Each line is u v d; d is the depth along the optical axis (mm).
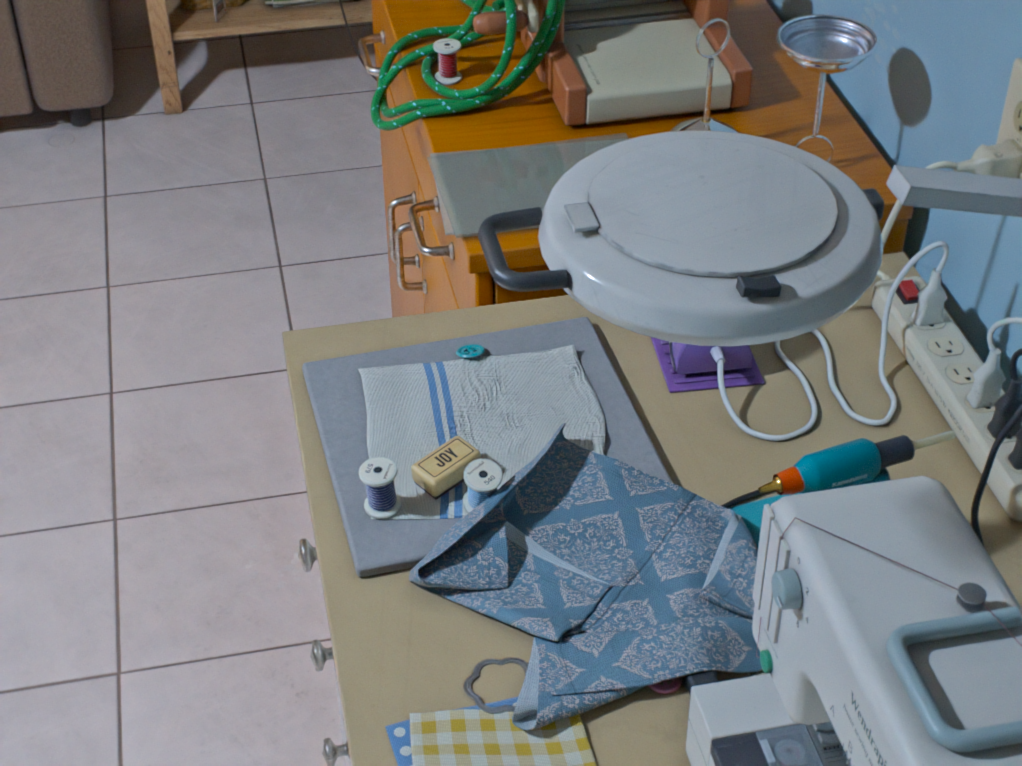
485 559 1296
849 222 845
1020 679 864
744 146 897
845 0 1830
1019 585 1296
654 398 1480
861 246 831
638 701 1204
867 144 1752
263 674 2217
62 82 3242
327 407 1453
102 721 2156
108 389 2701
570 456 1394
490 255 837
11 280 2946
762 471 1402
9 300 2898
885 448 1268
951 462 1410
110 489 2509
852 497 975
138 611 2310
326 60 3600
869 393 1484
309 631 2278
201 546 2411
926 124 1665
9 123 3387
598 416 1440
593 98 1754
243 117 3404
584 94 1750
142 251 3017
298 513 2465
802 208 847
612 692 1196
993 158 1458
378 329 1564
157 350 2783
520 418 1438
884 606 905
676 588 1287
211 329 2829
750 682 1121
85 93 3267
